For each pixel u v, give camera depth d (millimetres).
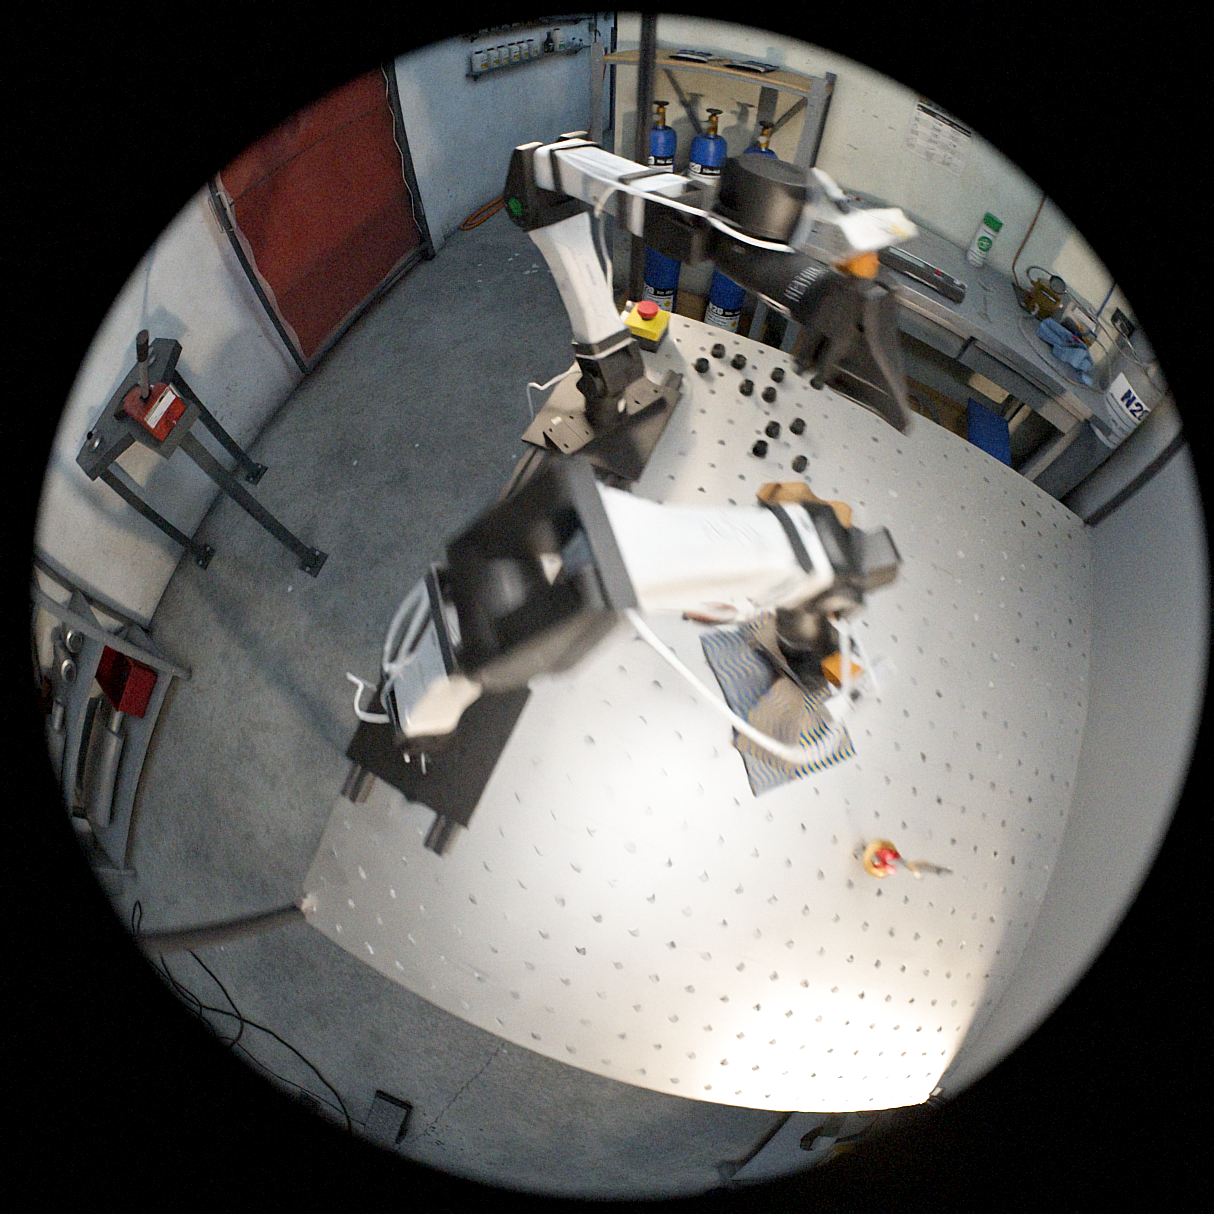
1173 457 467
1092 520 763
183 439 857
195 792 1289
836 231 239
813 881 592
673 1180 854
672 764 645
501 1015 522
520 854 602
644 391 789
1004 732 656
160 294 917
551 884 590
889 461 815
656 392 796
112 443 801
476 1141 918
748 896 587
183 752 1332
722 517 320
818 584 355
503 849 603
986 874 580
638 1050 508
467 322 1974
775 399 844
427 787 583
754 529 328
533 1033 523
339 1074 973
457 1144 900
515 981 542
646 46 381
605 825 618
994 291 1065
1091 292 892
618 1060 502
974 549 762
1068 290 975
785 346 1440
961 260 1026
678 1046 510
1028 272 985
